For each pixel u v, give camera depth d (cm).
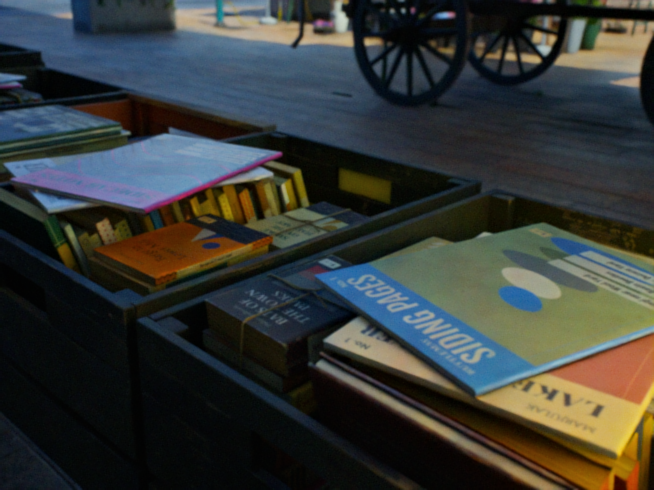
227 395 56.7
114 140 125.3
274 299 65.5
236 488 59.1
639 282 62.2
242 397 55.2
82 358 73.8
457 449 43.5
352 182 122.3
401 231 87.9
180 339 61.4
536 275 63.2
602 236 92.5
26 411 88.9
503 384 47.5
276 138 128.3
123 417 70.5
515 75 579.0
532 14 473.4
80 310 71.4
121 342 66.9
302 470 63.3
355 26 512.5
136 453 70.8
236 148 101.2
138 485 71.9
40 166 93.0
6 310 85.3
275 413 52.6
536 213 98.2
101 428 74.7
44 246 81.7
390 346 52.5
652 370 50.2
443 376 48.9
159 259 75.0
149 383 65.6
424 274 62.9
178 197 81.3
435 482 47.4
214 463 60.7
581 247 69.4
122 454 74.0
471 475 43.9
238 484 58.7
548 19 778.2
